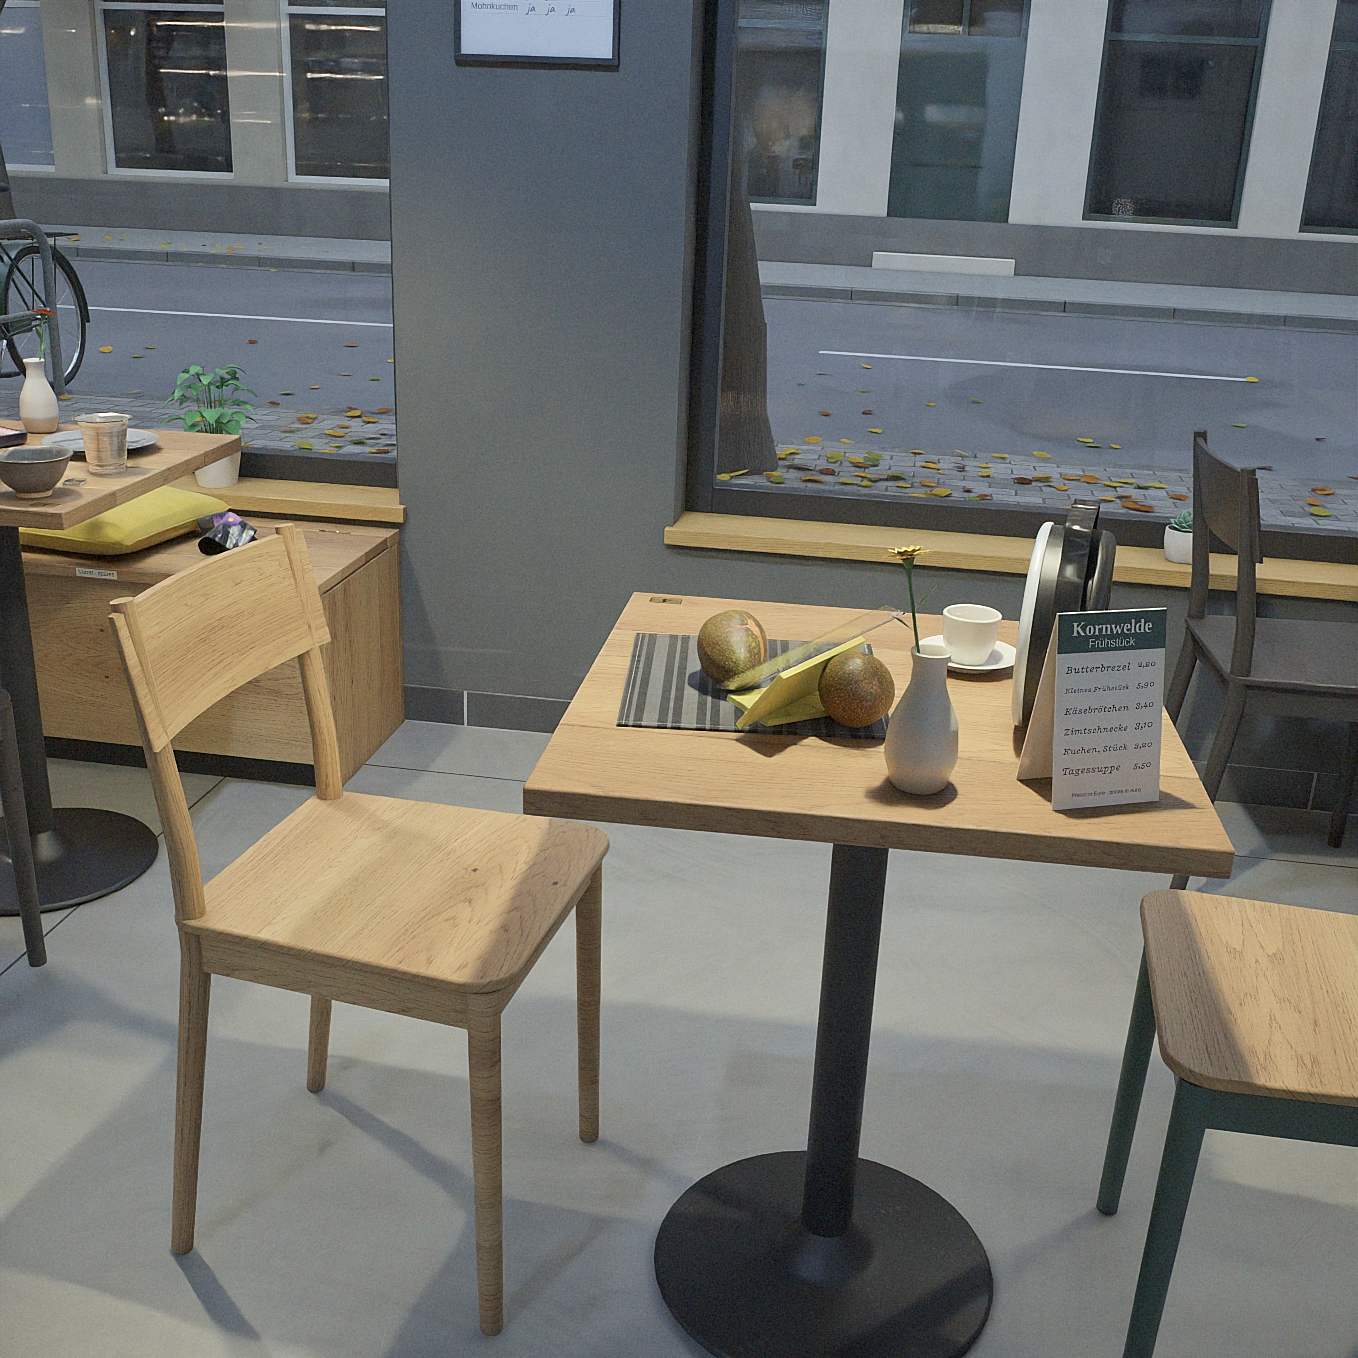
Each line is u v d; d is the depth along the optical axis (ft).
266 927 5.168
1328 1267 5.931
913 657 4.147
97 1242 5.783
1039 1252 5.957
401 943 5.110
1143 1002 5.805
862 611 5.875
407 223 9.771
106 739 9.829
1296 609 9.695
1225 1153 6.599
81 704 9.768
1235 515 7.998
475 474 10.287
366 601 9.990
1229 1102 4.613
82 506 6.999
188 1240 5.726
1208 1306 5.704
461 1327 5.457
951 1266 5.774
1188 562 9.805
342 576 9.537
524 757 10.478
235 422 10.492
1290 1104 4.579
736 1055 7.169
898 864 9.152
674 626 5.596
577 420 10.040
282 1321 5.444
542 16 9.184
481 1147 5.128
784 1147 6.524
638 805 4.149
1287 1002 4.979
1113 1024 7.555
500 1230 5.287
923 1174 6.387
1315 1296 5.774
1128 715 4.186
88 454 7.559
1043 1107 6.872
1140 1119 6.812
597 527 10.275
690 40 9.108
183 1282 5.604
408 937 5.150
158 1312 5.456
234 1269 5.681
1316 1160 6.574
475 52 9.320
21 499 7.025
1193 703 10.020
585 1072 6.364
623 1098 6.810
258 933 5.127
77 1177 6.134
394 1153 6.374
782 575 10.179
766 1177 6.231
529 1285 5.673
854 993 5.284
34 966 7.632
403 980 5.022
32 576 9.502
